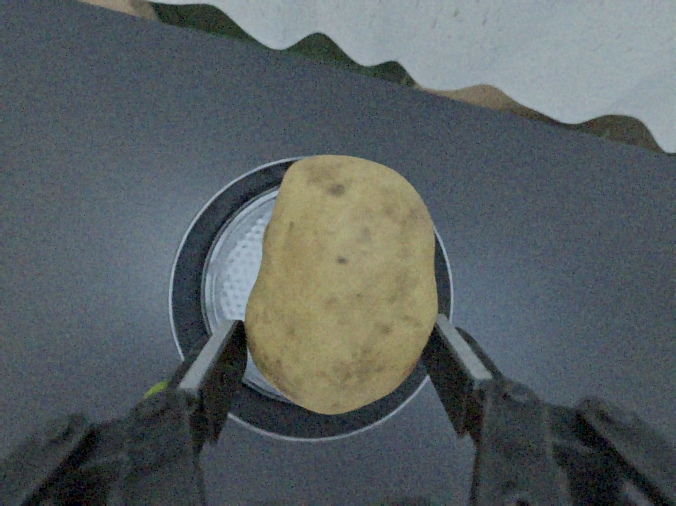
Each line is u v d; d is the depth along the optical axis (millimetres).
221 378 88
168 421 64
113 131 305
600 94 290
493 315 322
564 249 331
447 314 254
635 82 268
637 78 264
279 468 298
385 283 78
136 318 297
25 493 50
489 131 333
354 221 75
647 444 57
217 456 295
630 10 220
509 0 223
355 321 79
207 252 295
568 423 67
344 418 263
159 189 305
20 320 290
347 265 75
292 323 86
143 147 307
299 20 300
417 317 85
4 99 300
